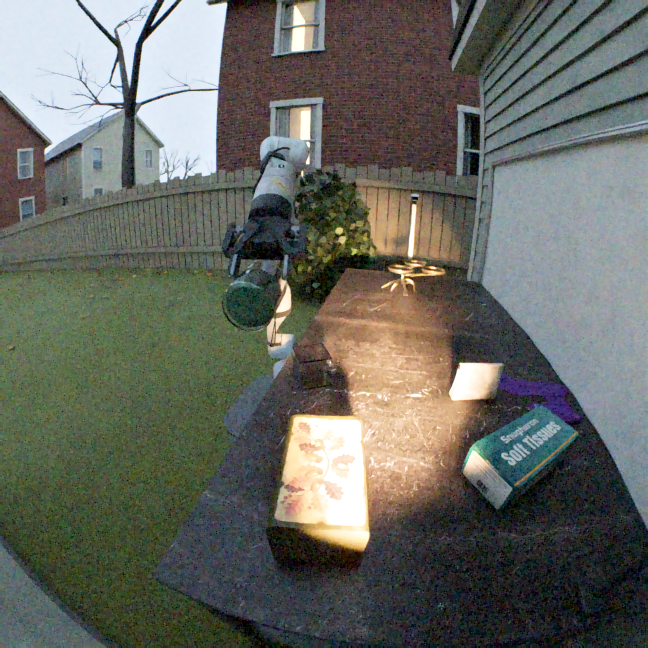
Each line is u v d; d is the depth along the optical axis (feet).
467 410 2.041
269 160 1.706
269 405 2.099
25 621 0.567
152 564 2.444
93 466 3.614
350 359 2.723
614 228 1.565
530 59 2.663
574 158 1.987
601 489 1.157
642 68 0.876
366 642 0.698
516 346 2.979
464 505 1.307
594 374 1.818
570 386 2.173
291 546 1.006
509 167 3.762
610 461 1.331
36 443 3.630
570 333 2.259
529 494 1.290
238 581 0.940
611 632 0.712
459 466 1.565
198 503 1.302
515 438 1.435
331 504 1.033
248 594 0.887
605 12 0.931
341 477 1.158
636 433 1.165
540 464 1.229
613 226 1.574
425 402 2.149
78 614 1.455
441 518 1.252
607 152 1.446
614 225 1.559
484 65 4.642
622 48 0.965
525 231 3.380
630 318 1.407
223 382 6.172
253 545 1.123
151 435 4.524
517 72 3.233
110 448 4.059
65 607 1.365
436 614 0.782
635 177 1.188
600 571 0.697
